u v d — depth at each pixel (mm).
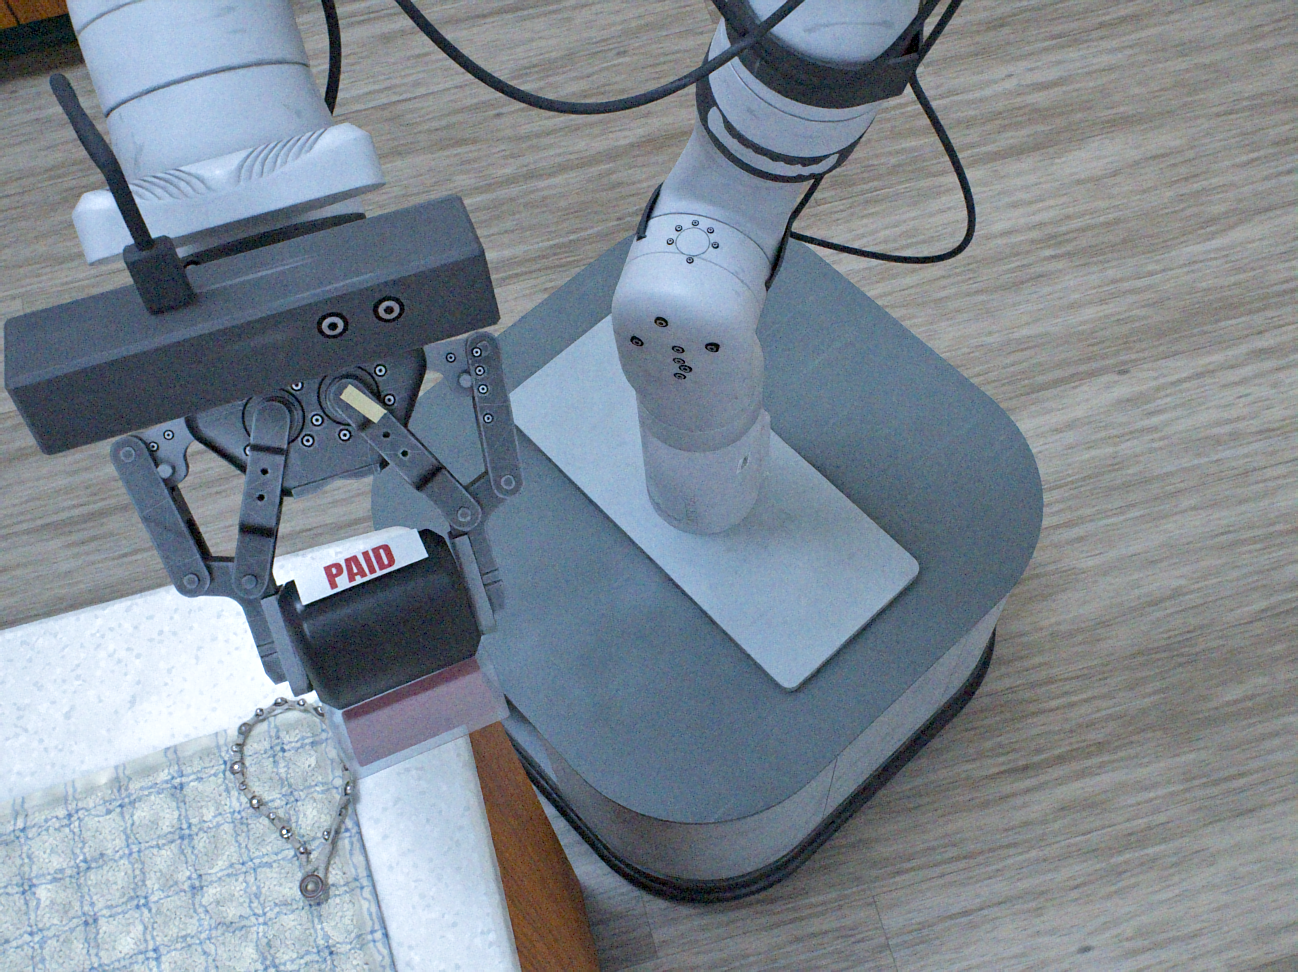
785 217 886
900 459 1185
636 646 1126
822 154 728
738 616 1122
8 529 1533
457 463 1202
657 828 1119
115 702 659
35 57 1818
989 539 1151
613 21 1800
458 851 622
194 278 377
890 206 1660
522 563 1161
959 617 1124
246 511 488
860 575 1132
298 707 645
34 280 1670
